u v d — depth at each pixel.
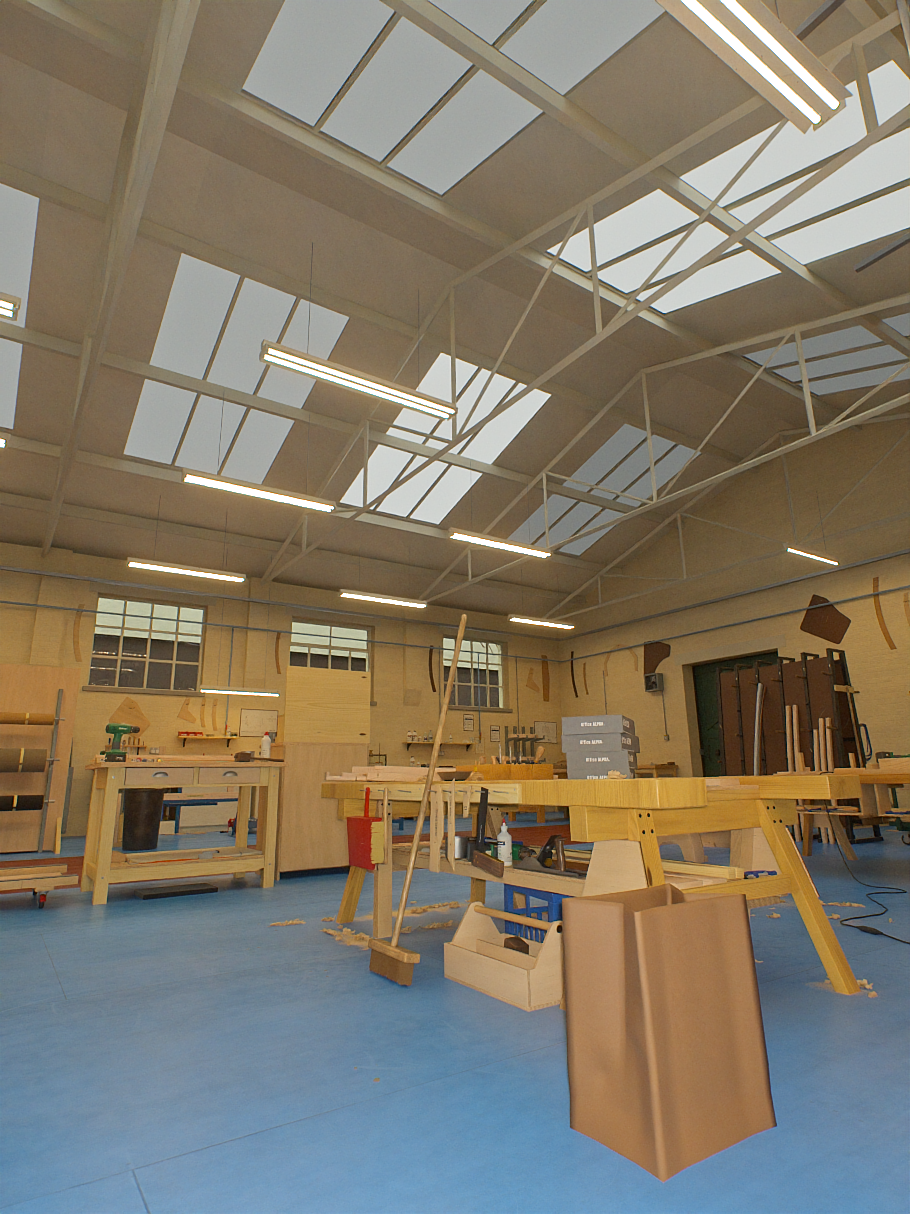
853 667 9.812
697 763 11.955
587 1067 1.349
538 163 5.477
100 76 5.234
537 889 2.429
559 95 4.707
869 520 9.889
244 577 9.687
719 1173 1.182
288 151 5.805
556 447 10.231
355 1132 1.340
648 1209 1.087
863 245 5.937
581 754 2.386
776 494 11.173
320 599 12.186
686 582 12.447
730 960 1.401
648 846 1.968
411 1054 1.717
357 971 2.473
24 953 2.819
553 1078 1.567
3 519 9.408
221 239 6.646
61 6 4.550
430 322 7.586
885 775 4.310
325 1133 1.338
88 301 6.941
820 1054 1.677
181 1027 1.933
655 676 12.723
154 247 6.595
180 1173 1.208
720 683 8.196
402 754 12.421
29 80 5.313
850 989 2.136
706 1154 1.232
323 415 8.811
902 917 3.246
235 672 11.068
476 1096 1.484
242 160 6.030
